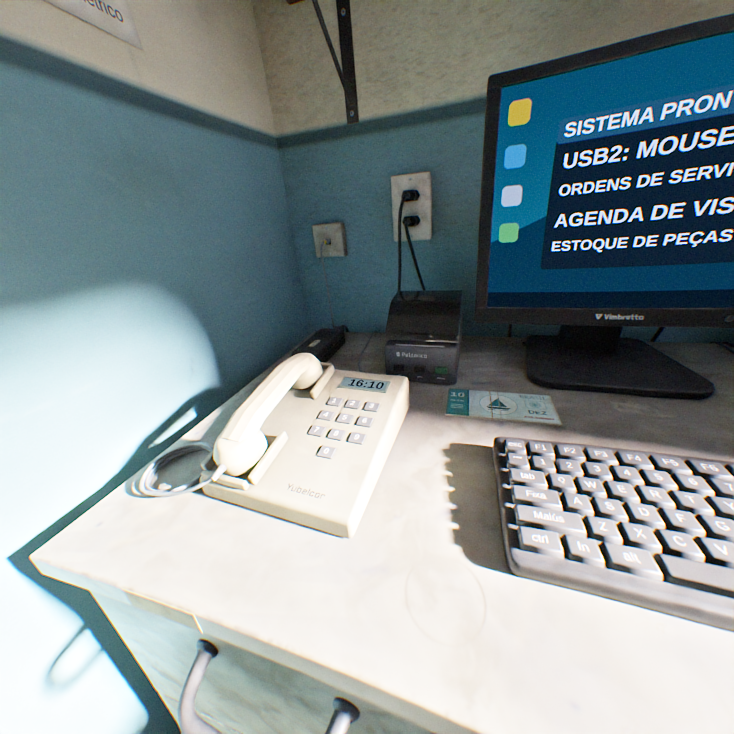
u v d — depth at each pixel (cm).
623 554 21.6
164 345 43.5
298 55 58.1
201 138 47.7
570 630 19.7
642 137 36.0
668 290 39.8
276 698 27.0
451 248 63.9
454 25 50.3
